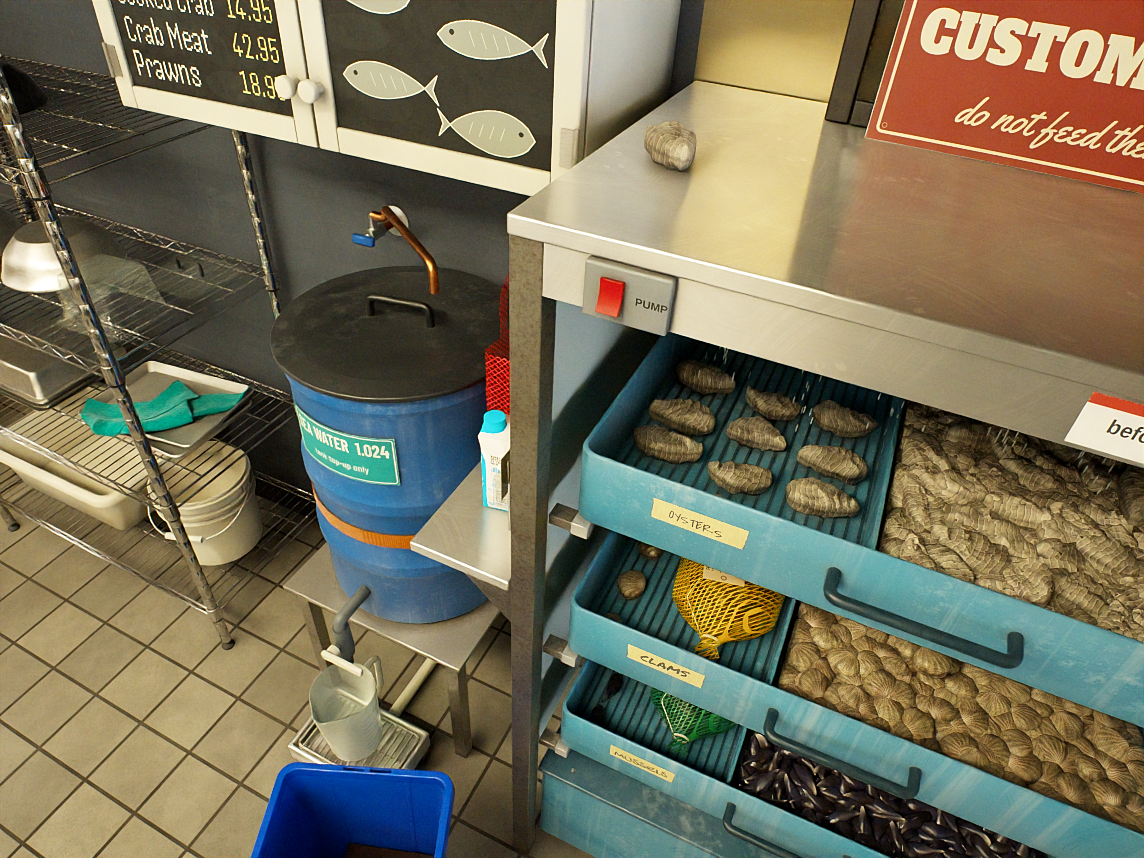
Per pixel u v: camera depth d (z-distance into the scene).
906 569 0.722
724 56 0.995
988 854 1.076
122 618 1.907
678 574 1.185
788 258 0.596
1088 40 0.742
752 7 0.947
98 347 1.272
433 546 1.008
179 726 1.689
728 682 0.949
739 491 0.915
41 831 1.490
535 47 0.788
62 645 1.834
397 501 1.234
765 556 0.795
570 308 0.813
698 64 1.016
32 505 2.196
